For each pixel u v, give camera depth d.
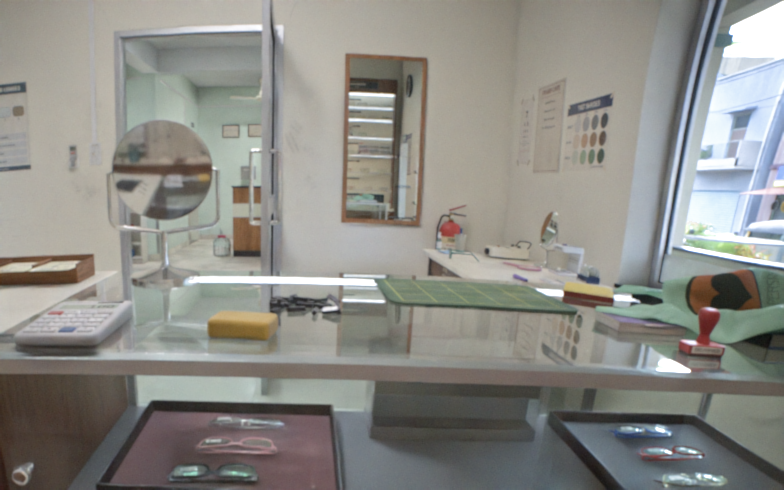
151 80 7.190
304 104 3.362
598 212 2.325
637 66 1.930
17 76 3.326
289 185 3.562
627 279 2.183
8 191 3.623
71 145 3.477
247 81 9.600
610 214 2.220
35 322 0.629
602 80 2.193
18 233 3.734
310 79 3.299
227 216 11.076
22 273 0.961
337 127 3.408
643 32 1.882
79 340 0.584
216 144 10.544
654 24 1.817
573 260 2.371
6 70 3.311
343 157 3.459
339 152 3.468
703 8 1.765
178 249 9.324
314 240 3.691
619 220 2.150
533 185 3.058
